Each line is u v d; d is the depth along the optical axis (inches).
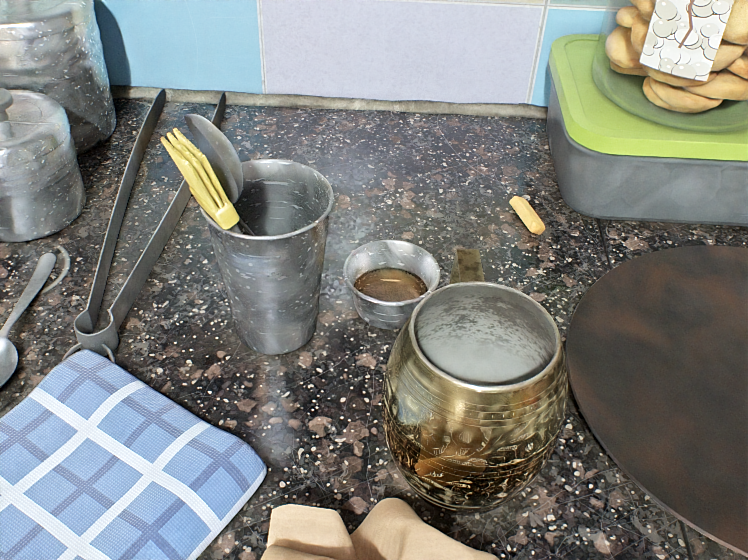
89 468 16.43
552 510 16.71
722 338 20.39
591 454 17.79
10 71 23.20
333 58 27.49
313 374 19.25
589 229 23.78
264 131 27.18
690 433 18.06
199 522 15.59
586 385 18.39
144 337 19.96
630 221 24.13
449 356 17.53
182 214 23.67
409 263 21.15
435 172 25.71
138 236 22.86
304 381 19.08
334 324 20.52
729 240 23.61
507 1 25.99
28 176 21.20
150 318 20.46
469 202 24.58
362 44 27.10
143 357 19.47
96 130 25.70
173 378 19.01
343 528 14.58
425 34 26.78
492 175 25.69
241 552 15.78
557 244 23.21
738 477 17.19
